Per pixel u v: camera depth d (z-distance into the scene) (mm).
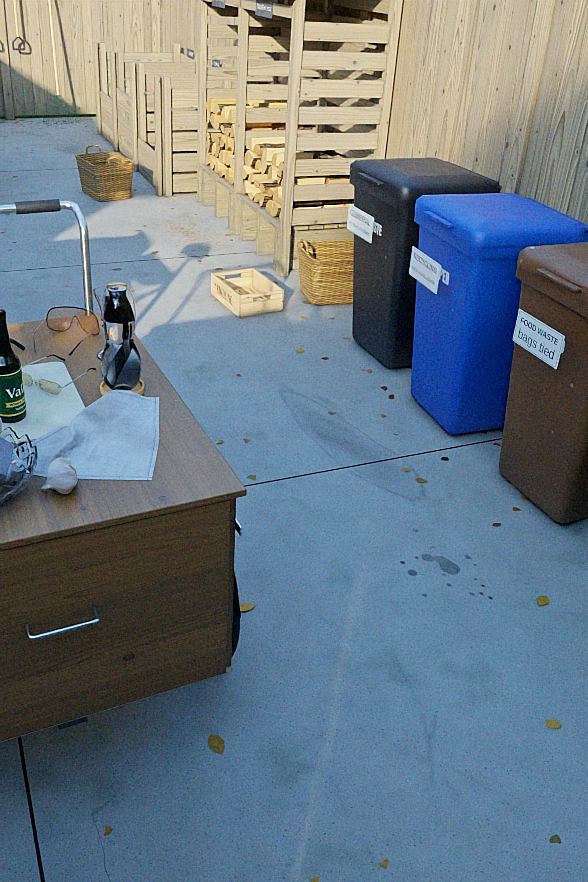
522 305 2615
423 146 4232
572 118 3199
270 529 2621
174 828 1700
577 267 2385
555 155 3334
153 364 1836
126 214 5579
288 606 2316
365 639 2221
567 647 2238
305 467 2951
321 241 4439
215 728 1933
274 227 4931
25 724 1493
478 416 3172
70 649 1448
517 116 3473
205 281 4535
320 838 1702
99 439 1541
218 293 4284
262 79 5682
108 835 1676
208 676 1653
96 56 7512
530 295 2565
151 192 6121
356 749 1906
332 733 1942
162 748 1874
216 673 1660
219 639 1611
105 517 1337
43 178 6313
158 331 3908
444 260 2946
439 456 3075
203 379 3502
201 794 1776
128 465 1473
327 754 1889
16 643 1386
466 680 2113
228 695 2023
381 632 2248
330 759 1877
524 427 2755
